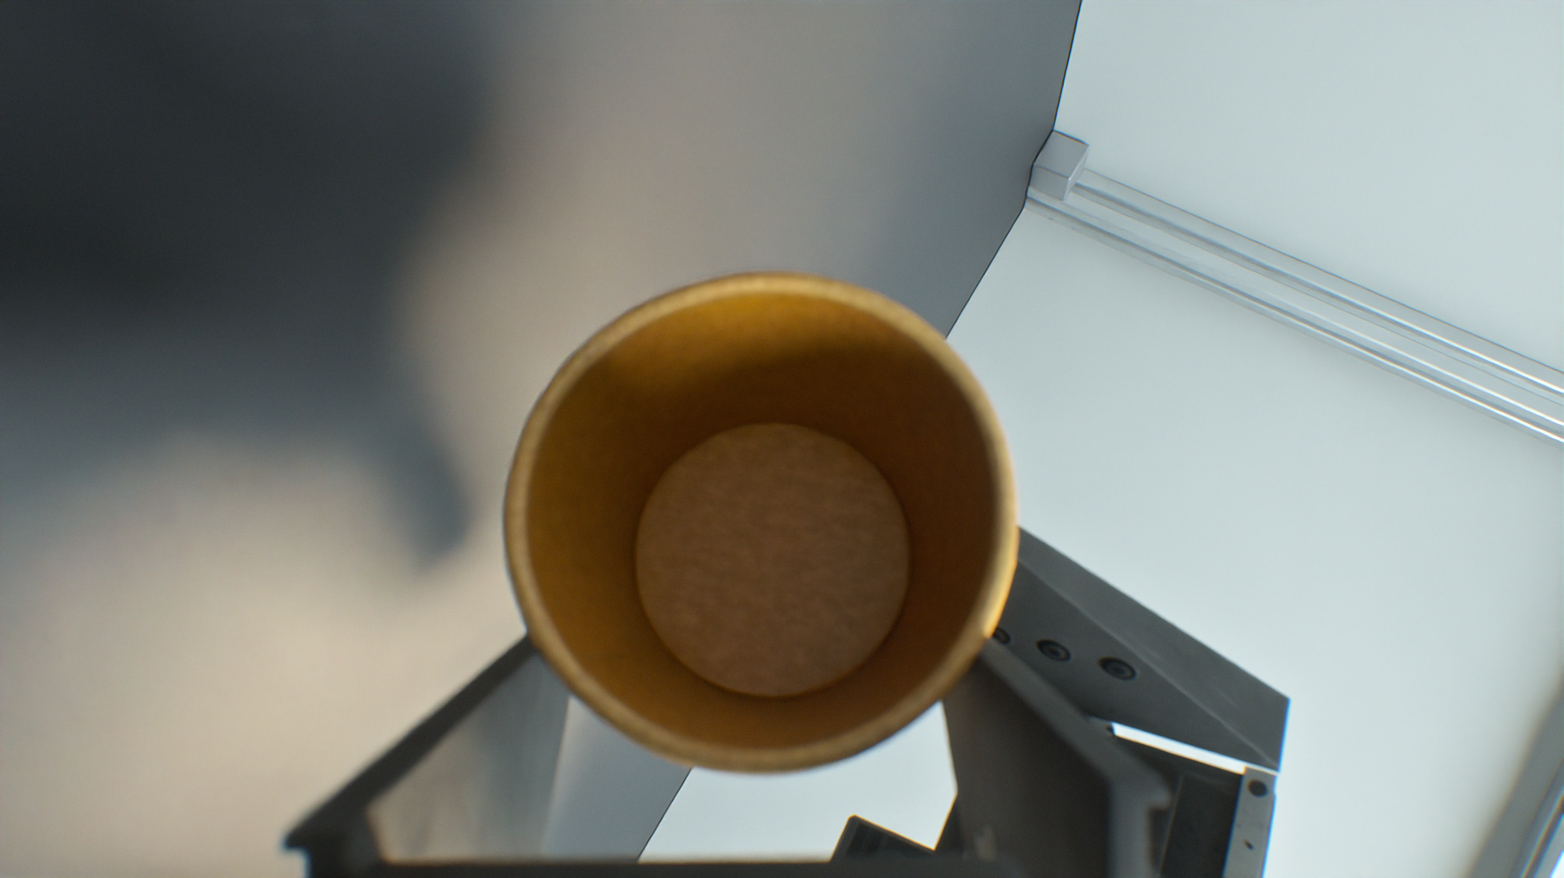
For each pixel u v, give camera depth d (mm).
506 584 292
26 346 125
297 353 168
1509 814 662
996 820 108
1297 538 730
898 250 516
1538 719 672
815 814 746
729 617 171
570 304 242
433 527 238
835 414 172
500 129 186
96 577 154
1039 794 92
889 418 159
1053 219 823
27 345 126
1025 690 101
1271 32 548
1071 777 82
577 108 204
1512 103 501
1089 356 793
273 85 138
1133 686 208
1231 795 219
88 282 129
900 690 125
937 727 745
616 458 157
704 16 230
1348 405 746
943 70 424
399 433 206
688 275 296
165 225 134
